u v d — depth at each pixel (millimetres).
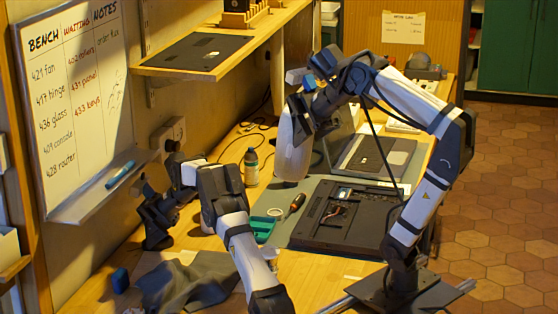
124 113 1925
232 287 1801
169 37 2160
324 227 2032
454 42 3725
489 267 3350
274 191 2269
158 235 1935
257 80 2967
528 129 4794
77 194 1744
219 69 1892
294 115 1706
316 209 2105
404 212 1648
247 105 2884
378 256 1919
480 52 5062
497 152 4476
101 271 1884
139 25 1978
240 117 2821
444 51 3756
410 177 2347
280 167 1793
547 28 4877
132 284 1824
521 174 4202
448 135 1503
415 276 1708
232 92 2709
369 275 1809
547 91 5034
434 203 1600
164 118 2186
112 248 1968
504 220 3733
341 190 2220
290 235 1976
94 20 1739
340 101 1641
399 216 1656
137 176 2061
